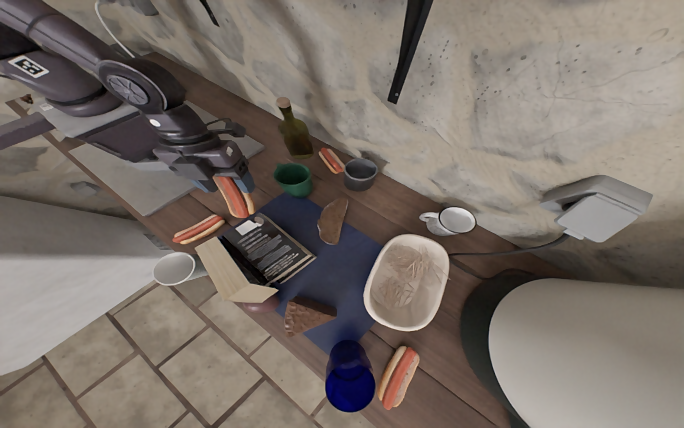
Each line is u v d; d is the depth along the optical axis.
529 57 0.194
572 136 0.228
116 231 1.007
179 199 0.509
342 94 0.388
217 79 0.678
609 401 0.173
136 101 0.176
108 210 1.172
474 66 0.226
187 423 0.926
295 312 0.347
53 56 0.312
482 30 0.197
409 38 0.232
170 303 1.142
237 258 0.345
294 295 0.416
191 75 0.732
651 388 0.156
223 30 0.434
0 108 0.661
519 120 0.246
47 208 0.845
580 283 0.294
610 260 0.351
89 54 0.152
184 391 0.976
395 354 0.360
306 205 0.509
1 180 0.786
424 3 0.204
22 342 0.839
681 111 0.168
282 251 0.365
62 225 0.809
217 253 0.336
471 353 0.344
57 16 0.139
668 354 0.161
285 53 0.383
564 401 0.203
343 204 0.499
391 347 0.383
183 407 0.952
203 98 0.679
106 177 0.515
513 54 0.199
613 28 0.154
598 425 0.176
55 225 0.785
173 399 0.963
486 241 0.480
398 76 0.282
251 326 1.102
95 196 1.065
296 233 0.476
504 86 0.226
